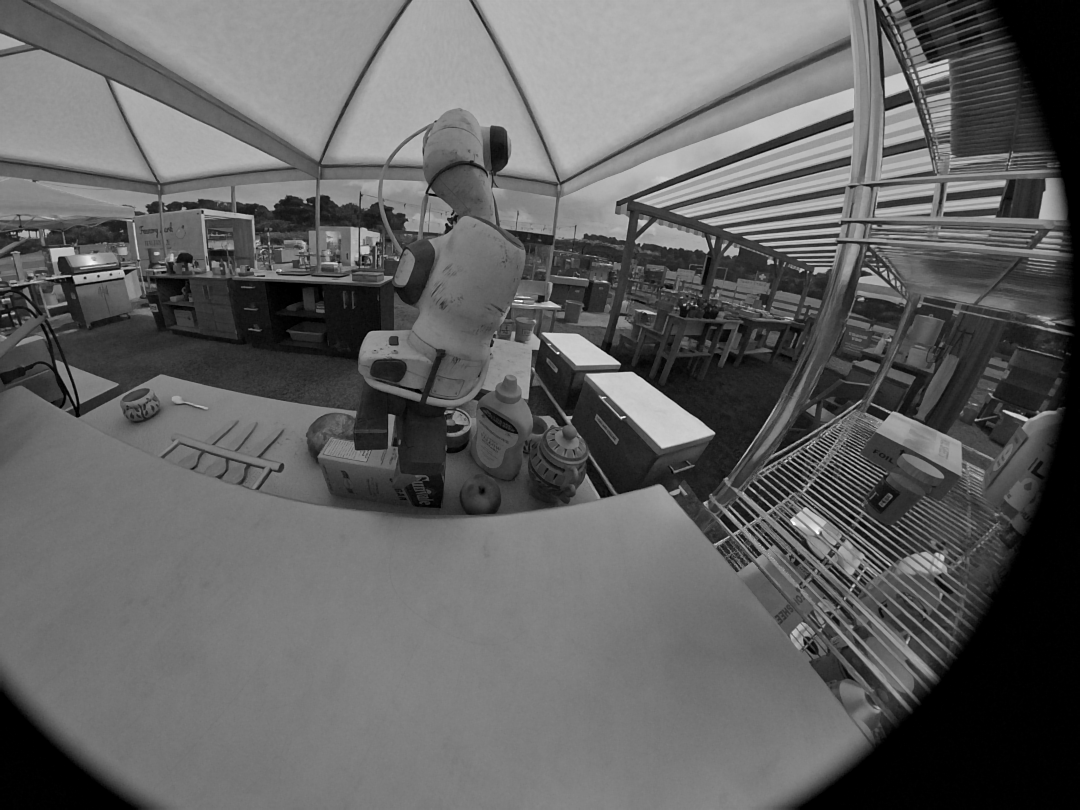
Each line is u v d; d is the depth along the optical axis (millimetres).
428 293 206
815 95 328
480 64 1295
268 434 335
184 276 1860
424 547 144
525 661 71
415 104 1603
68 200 1727
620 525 157
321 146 1961
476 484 263
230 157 1900
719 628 61
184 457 235
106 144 1084
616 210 2765
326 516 155
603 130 1368
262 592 86
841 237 100
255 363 1897
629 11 578
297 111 1351
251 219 6433
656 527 148
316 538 134
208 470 229
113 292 1937
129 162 1445
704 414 1563
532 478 275
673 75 721
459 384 202
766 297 3155
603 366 1369
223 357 1872
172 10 361
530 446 359
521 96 1514
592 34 769
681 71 680
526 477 324
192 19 440
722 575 93
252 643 57
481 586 118
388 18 978
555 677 61
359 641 76
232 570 91
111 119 967
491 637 86
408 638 82
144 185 1820
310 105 1363
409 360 189
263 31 677
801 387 128
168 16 369
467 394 213
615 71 888
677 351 2040
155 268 2780
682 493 767
